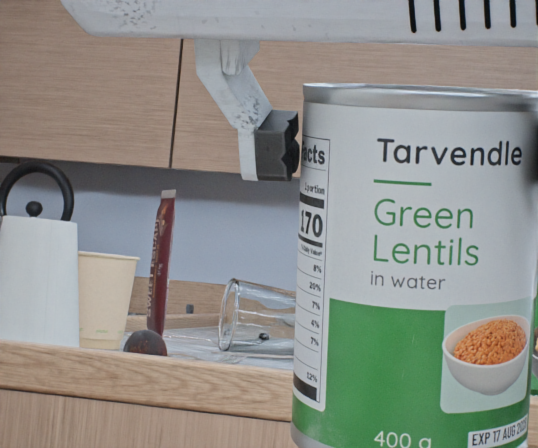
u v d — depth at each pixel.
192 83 1.959
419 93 0.330
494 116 0.334
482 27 0.314
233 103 0.350
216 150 1.943
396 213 0.335
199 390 0.822
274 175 0.358
